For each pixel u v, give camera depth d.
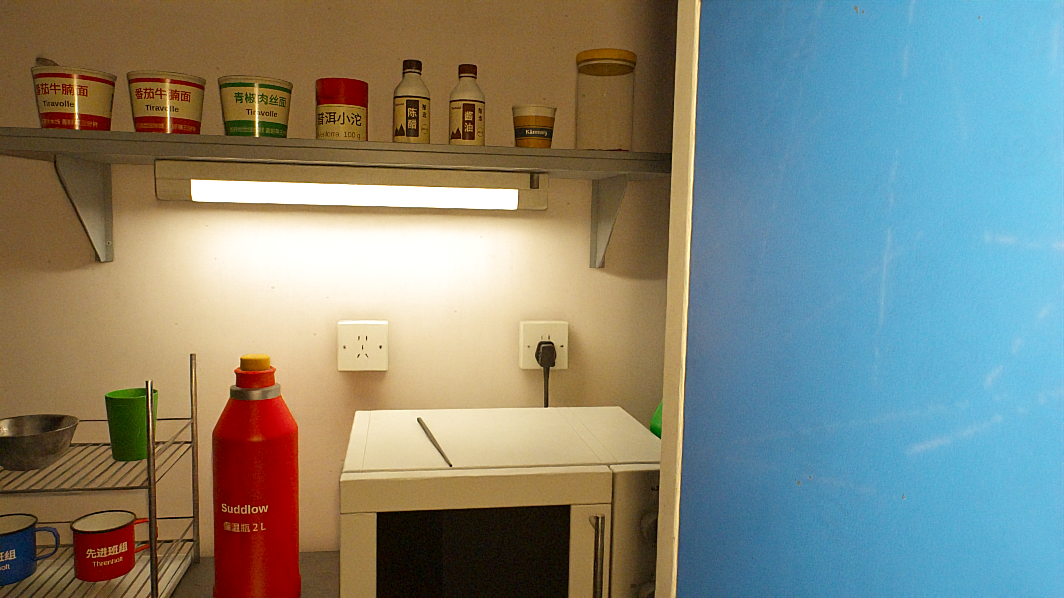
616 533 1.004
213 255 1.304
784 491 0.199
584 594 1.005
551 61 1.367
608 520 1.001
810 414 0.187
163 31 1.258
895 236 0.156
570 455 1.055
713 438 0.244
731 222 0.232
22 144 1.059
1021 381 0.124
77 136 1.069
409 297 1.366
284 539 1.139
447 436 1.138
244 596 1.117
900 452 0.154
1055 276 0.118
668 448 0.285
